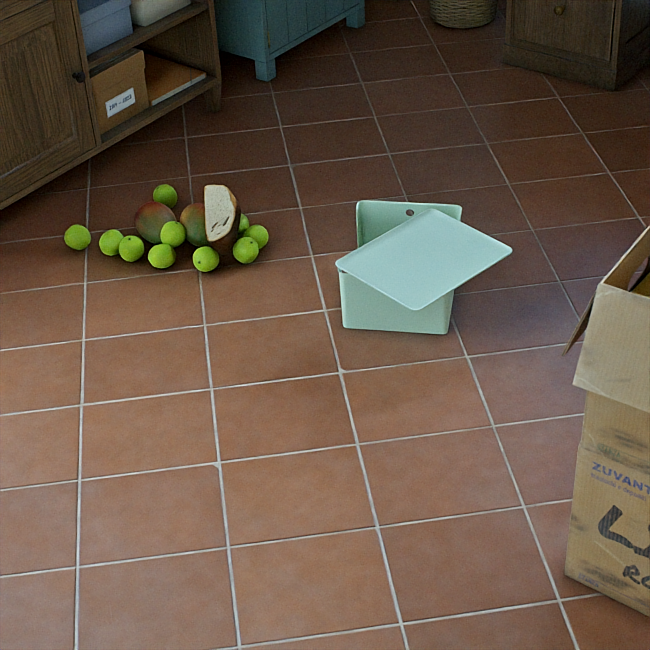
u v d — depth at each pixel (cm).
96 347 294.0
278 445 262.7
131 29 352.9
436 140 369.3
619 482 207.2
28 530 245.5
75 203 349.7
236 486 253.2
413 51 422.0
